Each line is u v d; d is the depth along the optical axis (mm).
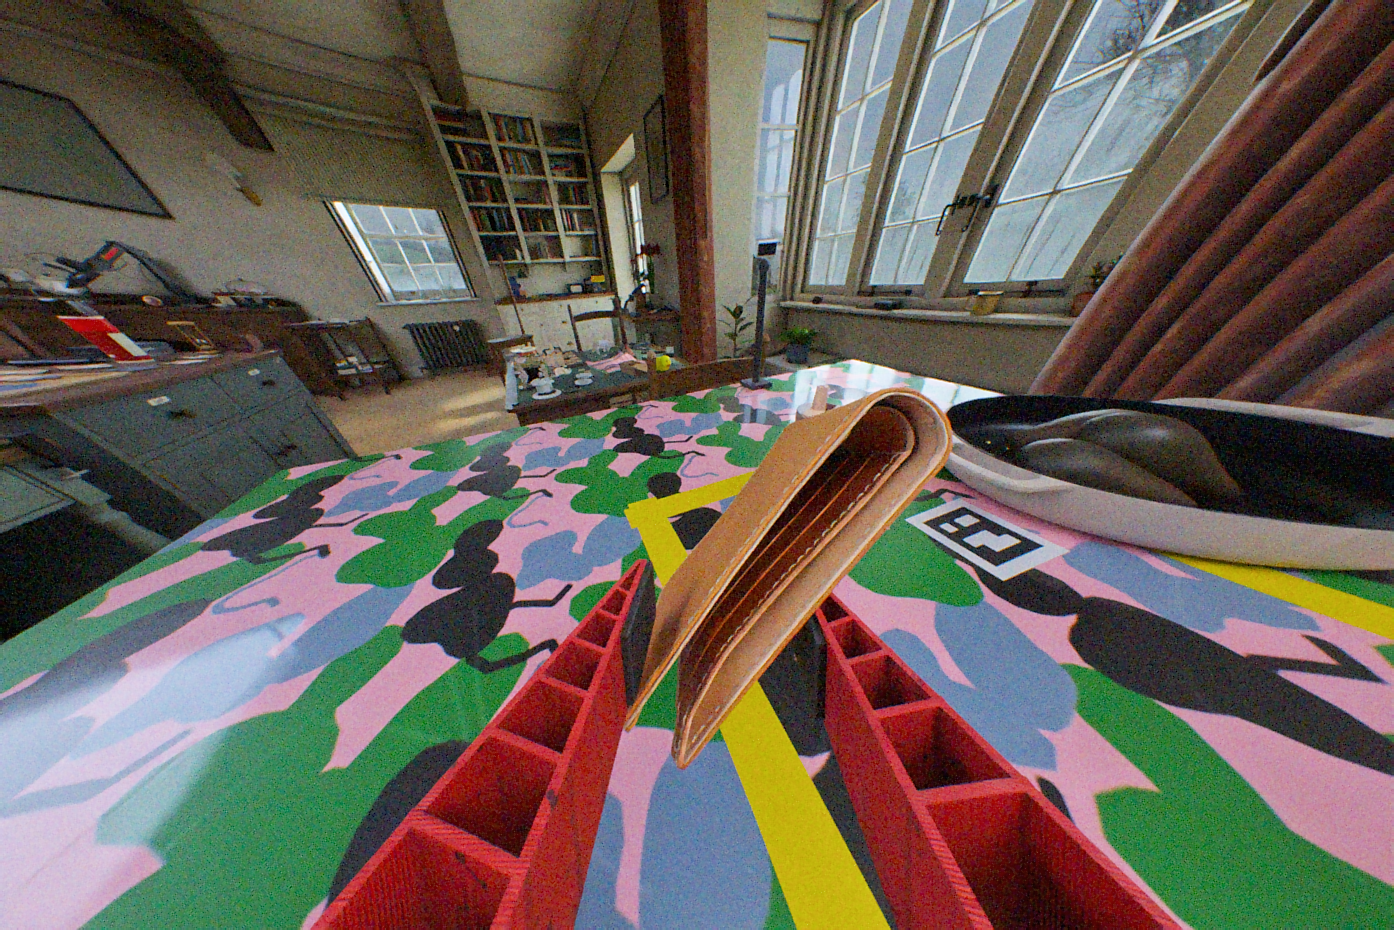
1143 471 357
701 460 527
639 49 2484
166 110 3165
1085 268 1443
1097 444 389
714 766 209
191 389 1342
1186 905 179
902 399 73
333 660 289
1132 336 755
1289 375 693
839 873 177
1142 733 224
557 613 306
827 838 185
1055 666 252
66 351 3219
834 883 175
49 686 306
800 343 2482
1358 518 356
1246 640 272
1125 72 1361
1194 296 734
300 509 481
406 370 4371
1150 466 372
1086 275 1445
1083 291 1458
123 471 1129
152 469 1164
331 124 3346
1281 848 196
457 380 4273
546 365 1387
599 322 4688
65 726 279
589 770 56
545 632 291
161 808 230
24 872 222
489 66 3258
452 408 3359
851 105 2128
